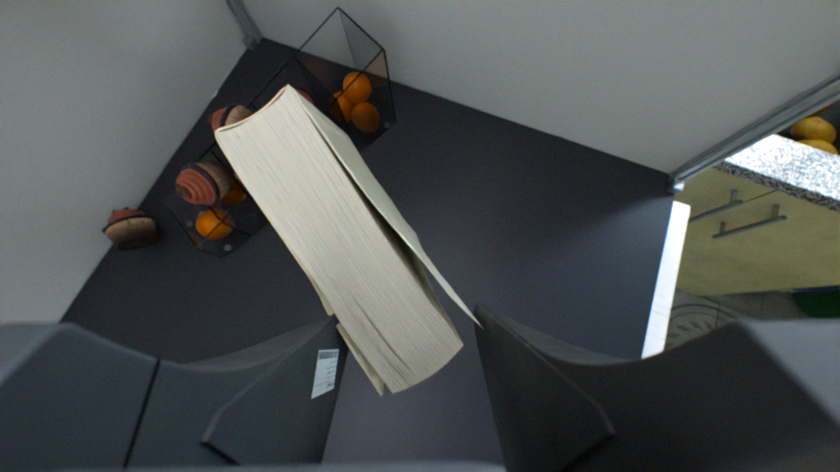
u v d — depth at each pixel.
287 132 0.094
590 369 0.055
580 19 0.386
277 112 0.092
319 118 0.116
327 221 0.102
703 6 0.328
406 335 0.118
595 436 0.053
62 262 0.477
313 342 0.089
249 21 0.612
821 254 0.784
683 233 0.542
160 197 0.558
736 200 0.688
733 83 0.387
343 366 0.125
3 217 0.399
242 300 0.511
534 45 0.440
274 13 0.578
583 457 0.058
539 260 0.527
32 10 0.360
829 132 0.790
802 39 0.323
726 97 0.406
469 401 0.471
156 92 0.514
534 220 0.546
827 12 0.297
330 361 0.106
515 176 0.568
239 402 0.054
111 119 0.469
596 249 0.532
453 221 0.546
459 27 0.459
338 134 0.163
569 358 0.067
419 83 0.602
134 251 0.532
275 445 0.069
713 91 0.405
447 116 0.602
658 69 0.406
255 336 0.496
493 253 0.531
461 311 0.505
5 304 0.432
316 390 0.093
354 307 0.111
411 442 0.456
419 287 0.113
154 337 0.496
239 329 0.499
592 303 0.508
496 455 0.452
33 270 0.447
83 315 0.505
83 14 0.400
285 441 0.074
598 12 0.371
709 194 0.752
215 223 0.492
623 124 0.508
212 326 0.500
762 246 0.848
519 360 0.086
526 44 0.443
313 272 0.106
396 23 0.495
